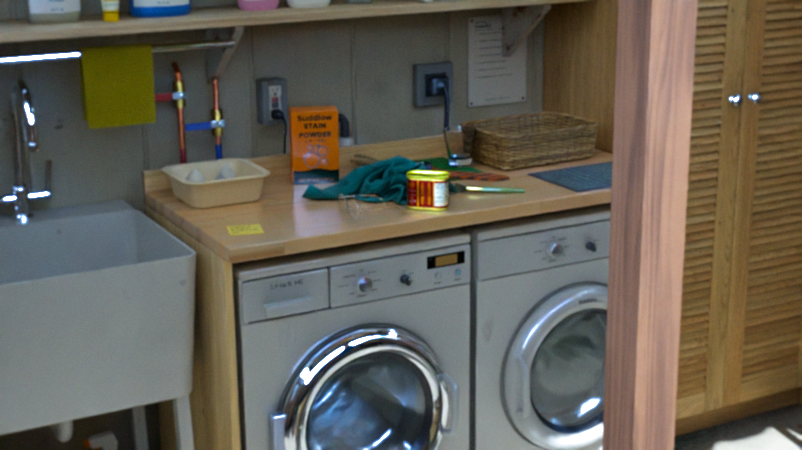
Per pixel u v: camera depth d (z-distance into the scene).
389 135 3.695
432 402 3.122
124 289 2.797
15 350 2.718
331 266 2.946
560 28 3.785
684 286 3.793
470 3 3.406
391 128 3.692
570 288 3.280
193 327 2.921
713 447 3.897
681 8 1.992
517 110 3.888
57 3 2.977
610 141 3.649
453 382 3.088
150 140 3.354
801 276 4.026
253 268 2.858
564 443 3.347
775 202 3.893
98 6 3.207
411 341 3.046
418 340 3.070
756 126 3.768
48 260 3.168
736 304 3.902
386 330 3.020
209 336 2.964
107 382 2.843
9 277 3.129
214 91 3.369
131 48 3.052
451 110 3.775
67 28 2.920
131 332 2.835
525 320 3.260
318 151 3.293
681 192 2.082
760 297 3.950
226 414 2.934
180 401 2.962
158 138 3.363
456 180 3.336
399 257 3.020
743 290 3.902
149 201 3.233
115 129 3.302
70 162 3.266
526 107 3.901
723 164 3.741
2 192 3.202
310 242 2.854
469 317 3.163
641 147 2.038
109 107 3.055
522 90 3.871
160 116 3.352
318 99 3.559
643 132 2.028
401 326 3.073
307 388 2.934
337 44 3.547
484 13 3.751
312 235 2.856
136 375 2.872
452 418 3.104
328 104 3.578
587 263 3.303
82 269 3.213
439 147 3.644
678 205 2.085
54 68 3.191
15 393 2.747
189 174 3.179
